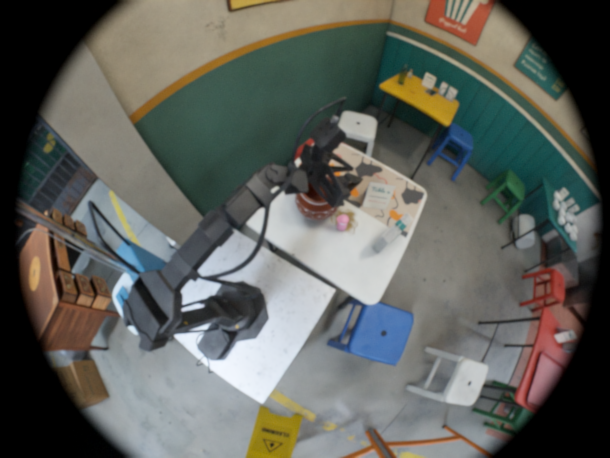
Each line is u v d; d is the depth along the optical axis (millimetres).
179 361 1134
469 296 1352
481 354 1123
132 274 853
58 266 720
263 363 584
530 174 1323
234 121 909
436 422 906
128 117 451
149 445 705
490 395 921
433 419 925
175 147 716
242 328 576
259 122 1061
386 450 637
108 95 309
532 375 452
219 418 964
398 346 849
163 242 1521
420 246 1539
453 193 1768
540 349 505
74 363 721
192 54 492
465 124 1632
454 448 738
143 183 616
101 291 927
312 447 891
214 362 573
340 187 358
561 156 880
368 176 913
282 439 735
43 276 572
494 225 1631
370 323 903
